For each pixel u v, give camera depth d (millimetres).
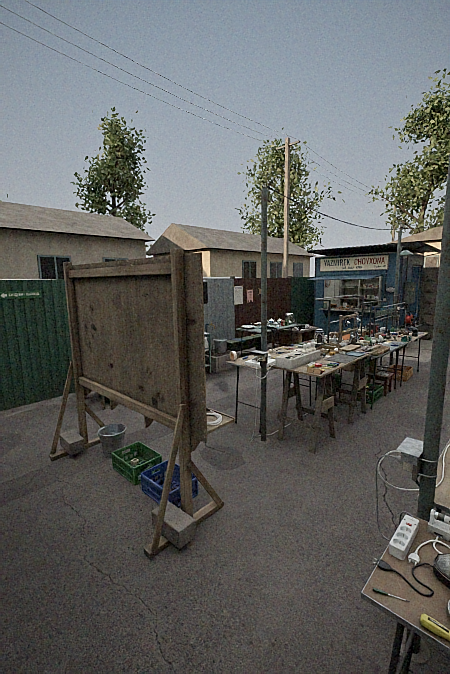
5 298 4285
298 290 9474
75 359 3346
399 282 7580
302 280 9541
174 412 2354
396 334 5794
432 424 1370
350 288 10151
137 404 2613
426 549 1232
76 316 3308
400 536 1265
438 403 1349
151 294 2359
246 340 7378
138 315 2515
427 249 8141
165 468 2934
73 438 3371
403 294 7723
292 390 3775
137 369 2631
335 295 9952
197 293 2017
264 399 3521
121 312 2688
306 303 9840
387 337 5435
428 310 9093
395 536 1243
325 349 4215
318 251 8691
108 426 3483
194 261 1998
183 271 2069
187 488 2291
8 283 4311
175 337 2112
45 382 4751
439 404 1348
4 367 4361
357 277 7641
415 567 1152
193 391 2172
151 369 2489
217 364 6269
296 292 9402
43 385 4745
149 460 3195
